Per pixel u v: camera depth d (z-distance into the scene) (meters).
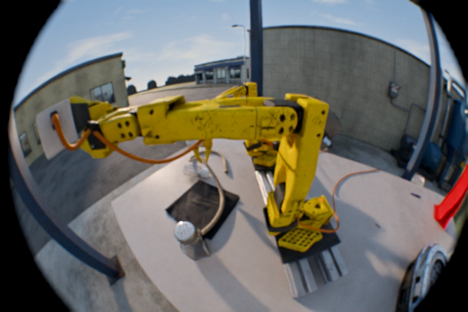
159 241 0.245
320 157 0.551
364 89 1.906
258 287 0.172
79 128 0.059
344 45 1.714
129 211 0.304
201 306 0.131
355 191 0.358
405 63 0.920
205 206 0.348
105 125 0.078
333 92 2.377
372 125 2.089
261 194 0.391
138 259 0.189
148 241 0.238
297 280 0.151
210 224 0.289
